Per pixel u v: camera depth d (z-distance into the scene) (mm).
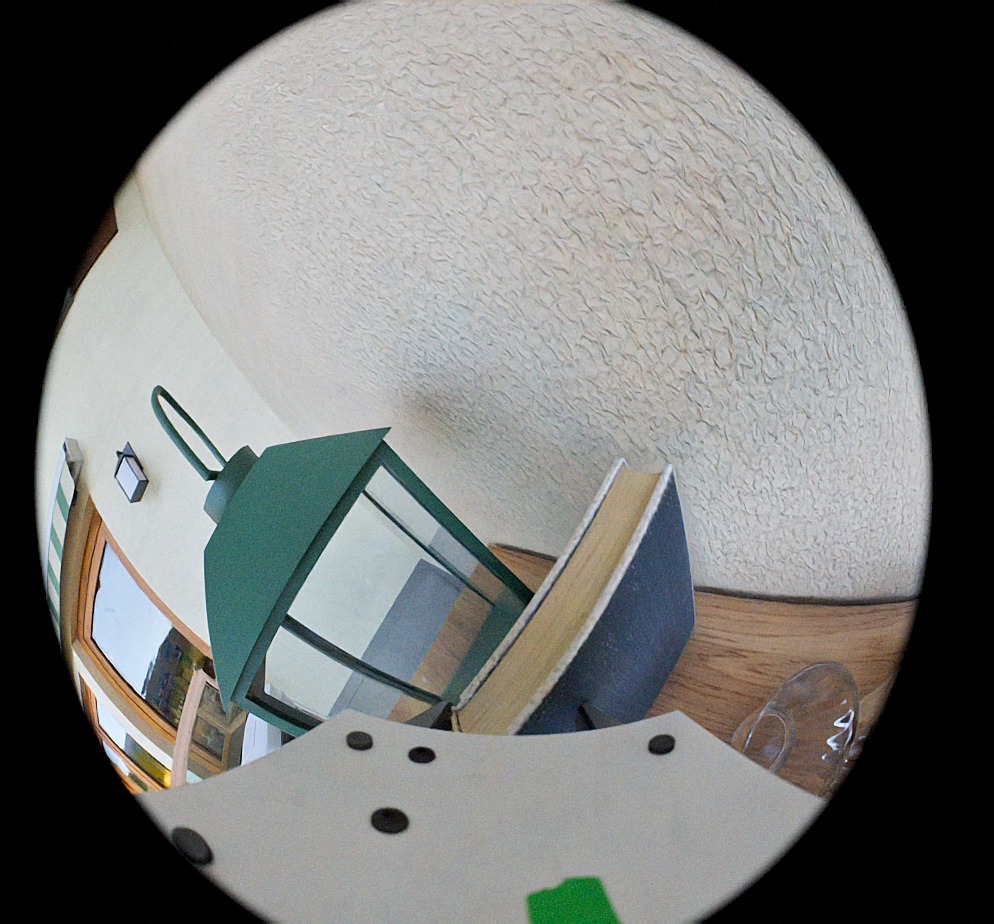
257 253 199
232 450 943
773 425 85
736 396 93
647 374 120
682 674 176
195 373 779
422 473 424
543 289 119
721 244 55
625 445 164
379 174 98
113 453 441
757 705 105
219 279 311
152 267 419
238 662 79
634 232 75
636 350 115
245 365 730
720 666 154
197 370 784
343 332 244
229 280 291
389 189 105
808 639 95
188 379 755
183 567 747
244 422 976
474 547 165
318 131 72
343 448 123
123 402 470
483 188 90
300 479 117
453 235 117
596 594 96
